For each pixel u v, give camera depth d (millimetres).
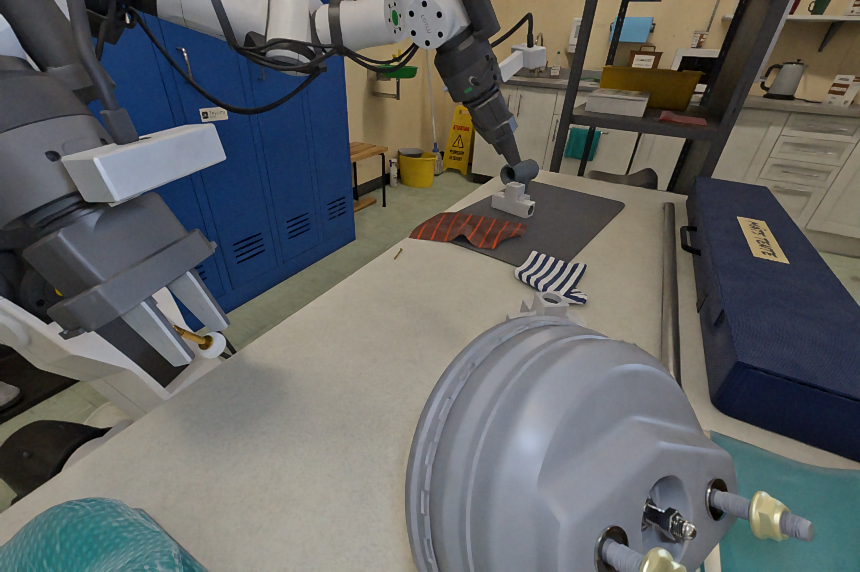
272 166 1758
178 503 344
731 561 324
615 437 205
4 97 220
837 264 2535
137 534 283
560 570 163
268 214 1817
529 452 186
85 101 284
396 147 3475
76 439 811
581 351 218
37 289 500
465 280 698
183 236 312
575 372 207
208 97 667
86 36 198
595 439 200
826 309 523
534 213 993
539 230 900
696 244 815
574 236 881
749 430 443
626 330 594
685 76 1542
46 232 251
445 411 226
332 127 2023
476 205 1023
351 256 2304
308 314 589
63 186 238
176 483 359
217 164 1523
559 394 199
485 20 537
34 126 228
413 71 2726
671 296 644
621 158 2964
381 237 2549
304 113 1832
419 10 514
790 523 189
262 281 1904
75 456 795
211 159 265
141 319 291
